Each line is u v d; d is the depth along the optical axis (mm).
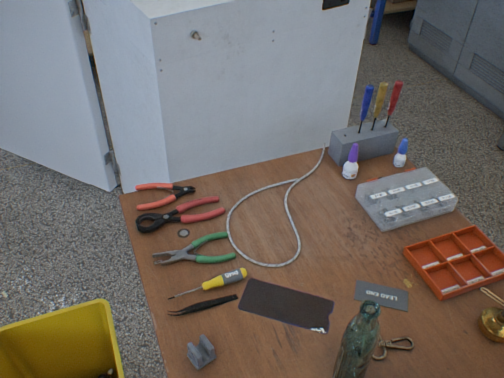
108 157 1833
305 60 1303
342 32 1316
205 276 850
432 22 2815
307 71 1332
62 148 1888
